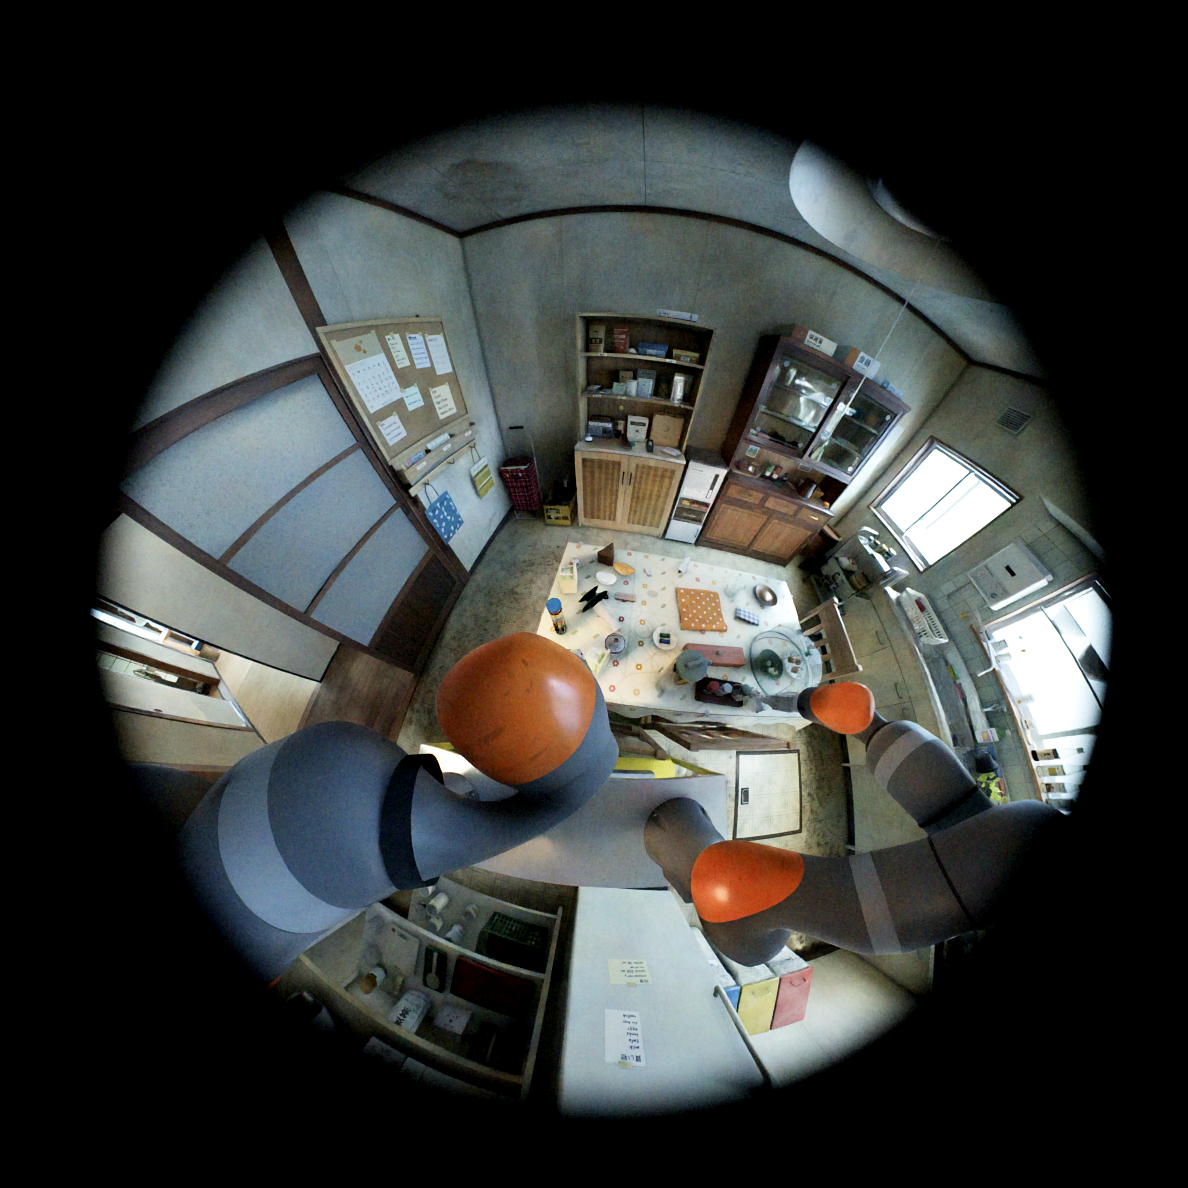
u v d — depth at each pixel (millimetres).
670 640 828
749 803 992
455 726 112
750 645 829
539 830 114
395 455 838
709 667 779
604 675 757
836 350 628
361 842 53
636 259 583
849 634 1245
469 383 1139
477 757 115
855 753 953
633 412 1473
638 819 536
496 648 133
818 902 115
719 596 955
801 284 458
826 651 1492
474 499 1658
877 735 235
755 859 212
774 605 921
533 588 1789
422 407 875
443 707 116
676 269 598
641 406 1420
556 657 155
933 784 114
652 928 475
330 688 1188
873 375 575
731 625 877
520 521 2257
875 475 1209
